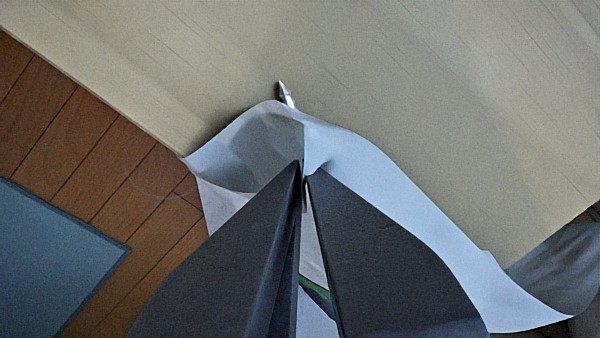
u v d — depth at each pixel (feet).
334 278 0.267
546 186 0.570
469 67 0.494
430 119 0.519
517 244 0.608
